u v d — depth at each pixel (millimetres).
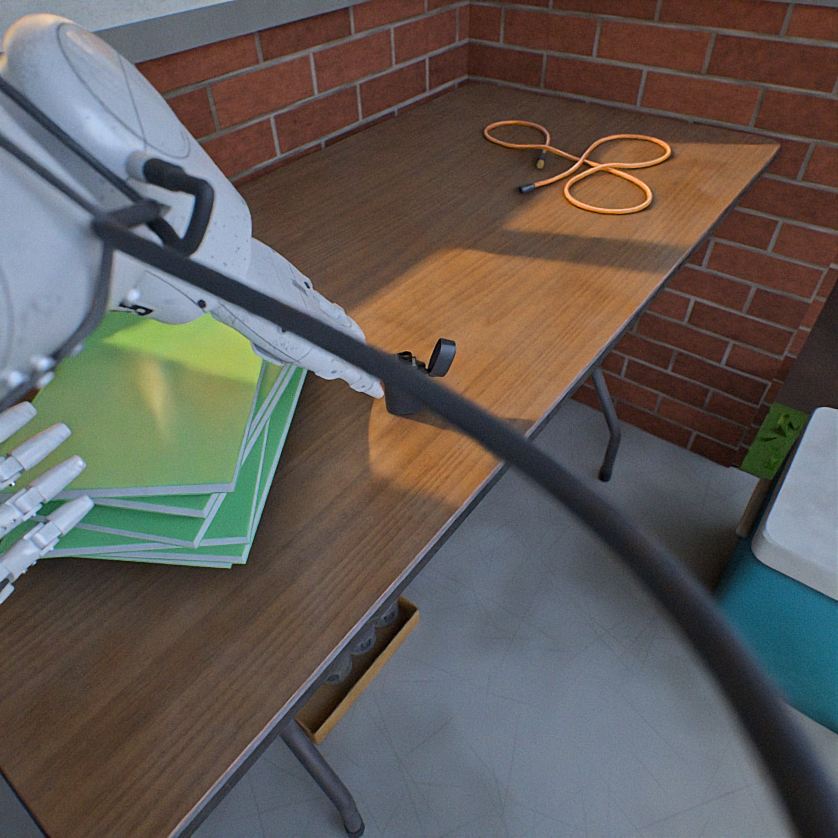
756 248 1124
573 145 982
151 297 291
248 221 302
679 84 1050
